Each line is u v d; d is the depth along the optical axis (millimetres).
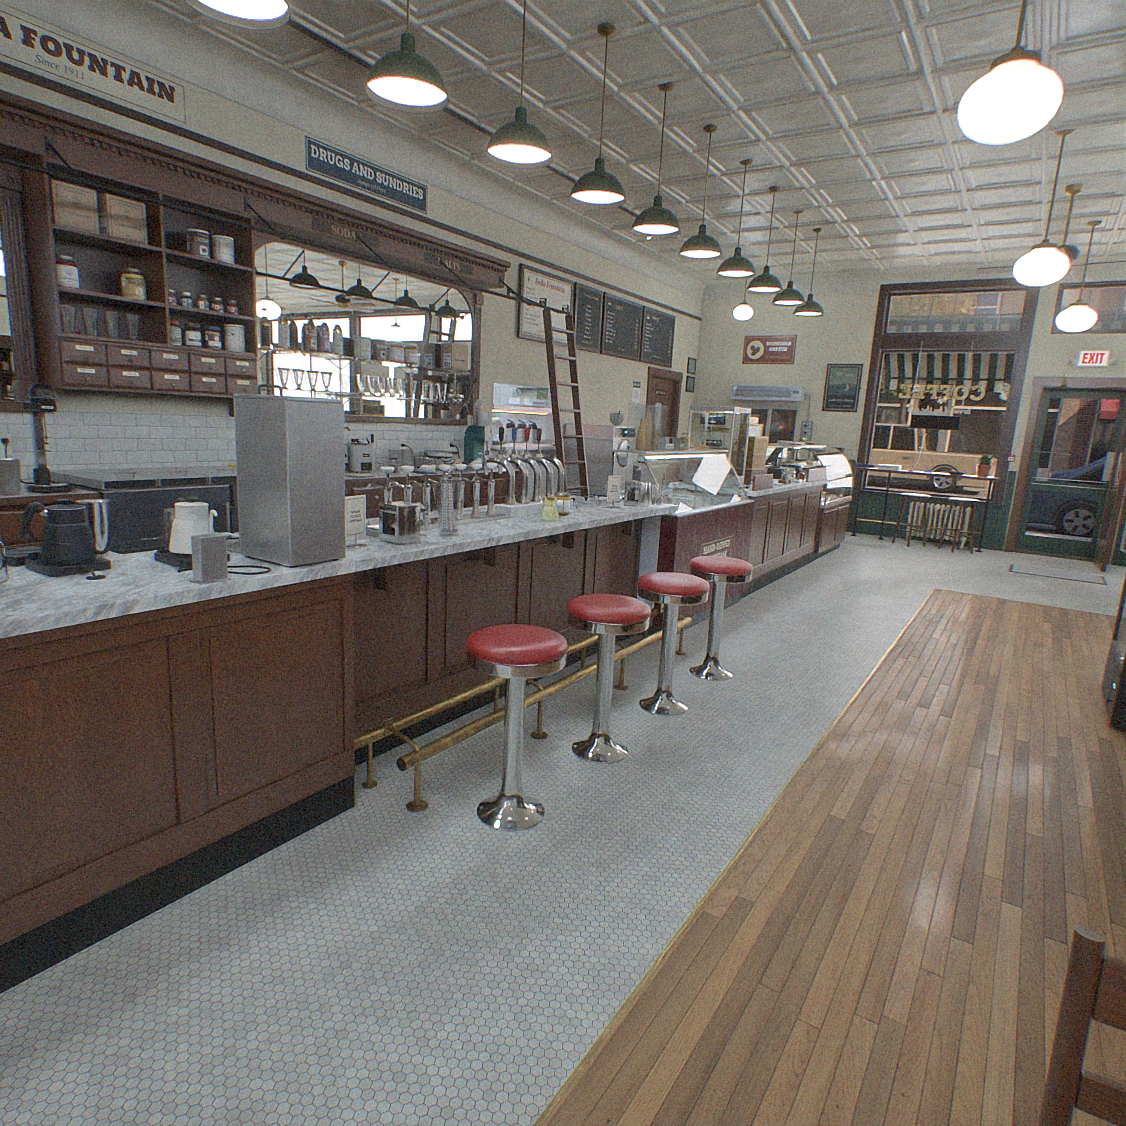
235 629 2109
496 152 3605
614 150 5873
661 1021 1750
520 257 7405
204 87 4546
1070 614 6158
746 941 2037
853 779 3023
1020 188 6250
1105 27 3799
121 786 1894
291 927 1997
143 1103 1479
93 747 1819
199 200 4358
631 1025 1734
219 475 4372
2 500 3444
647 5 3817
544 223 7619
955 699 4011
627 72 4560
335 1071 1573
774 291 6893
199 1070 1558
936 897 2278
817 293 10288
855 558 8336
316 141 5266
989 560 8694
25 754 1693
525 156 3618
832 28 3946
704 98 4876
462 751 3085
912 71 4342
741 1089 1582
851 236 8034
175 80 4410
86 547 2063
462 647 3362
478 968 1886
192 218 4609
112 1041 1616
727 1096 1563
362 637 2830
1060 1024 834
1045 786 3051
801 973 1928
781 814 2718
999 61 2665
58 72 3911
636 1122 1495
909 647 4948
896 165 5901
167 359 4333
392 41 4316
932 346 9594
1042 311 8904
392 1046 1642
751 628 5207
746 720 3571
